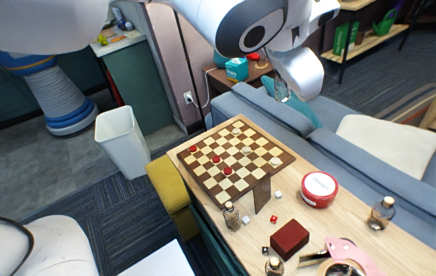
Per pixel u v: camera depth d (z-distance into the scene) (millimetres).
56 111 2598
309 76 425
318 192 620
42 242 330
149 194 1945
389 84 2425
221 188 729
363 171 804
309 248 573
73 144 2636
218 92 2334
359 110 2228
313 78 427
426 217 691
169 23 1781
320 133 952
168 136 2449
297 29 378
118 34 2139
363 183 806
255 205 629
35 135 2911
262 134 890
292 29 374
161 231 1686
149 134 2529
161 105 2435
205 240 1273
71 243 373
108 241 1701
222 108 1280
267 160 778
